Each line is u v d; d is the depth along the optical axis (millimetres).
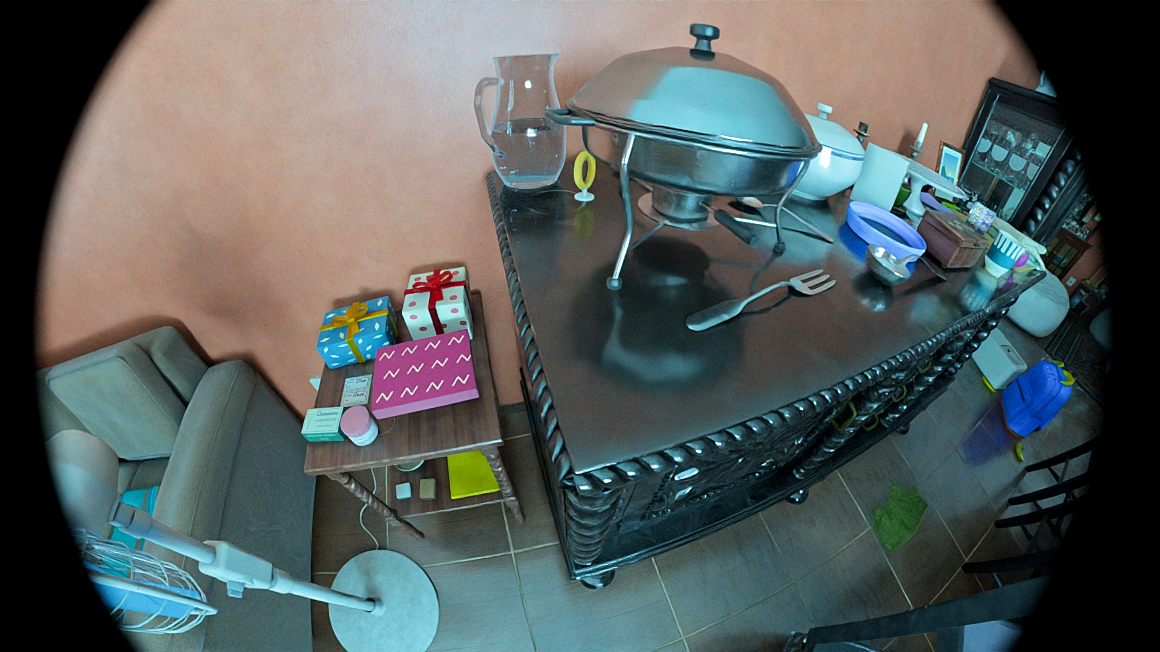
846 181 543
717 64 259
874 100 773
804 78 706
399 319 858
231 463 628
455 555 991
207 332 732
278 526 747
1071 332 1732
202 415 617
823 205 609
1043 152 1260
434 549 999
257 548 621
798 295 390
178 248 552
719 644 775
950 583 718
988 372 1379
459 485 925
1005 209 1745
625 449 257
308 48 426
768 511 1074
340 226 707
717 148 260
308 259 729
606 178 626
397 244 788
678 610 868
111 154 339
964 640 247
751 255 449
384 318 750
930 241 495
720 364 314
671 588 920
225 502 571
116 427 499
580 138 735
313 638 702
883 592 779
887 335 341
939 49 632
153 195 445
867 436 867
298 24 386
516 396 1322
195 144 435
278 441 883
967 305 395
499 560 990
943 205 764
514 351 1153
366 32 450
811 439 690
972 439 1137
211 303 685
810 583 867
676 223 420
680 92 260
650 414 279
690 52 279
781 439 580
